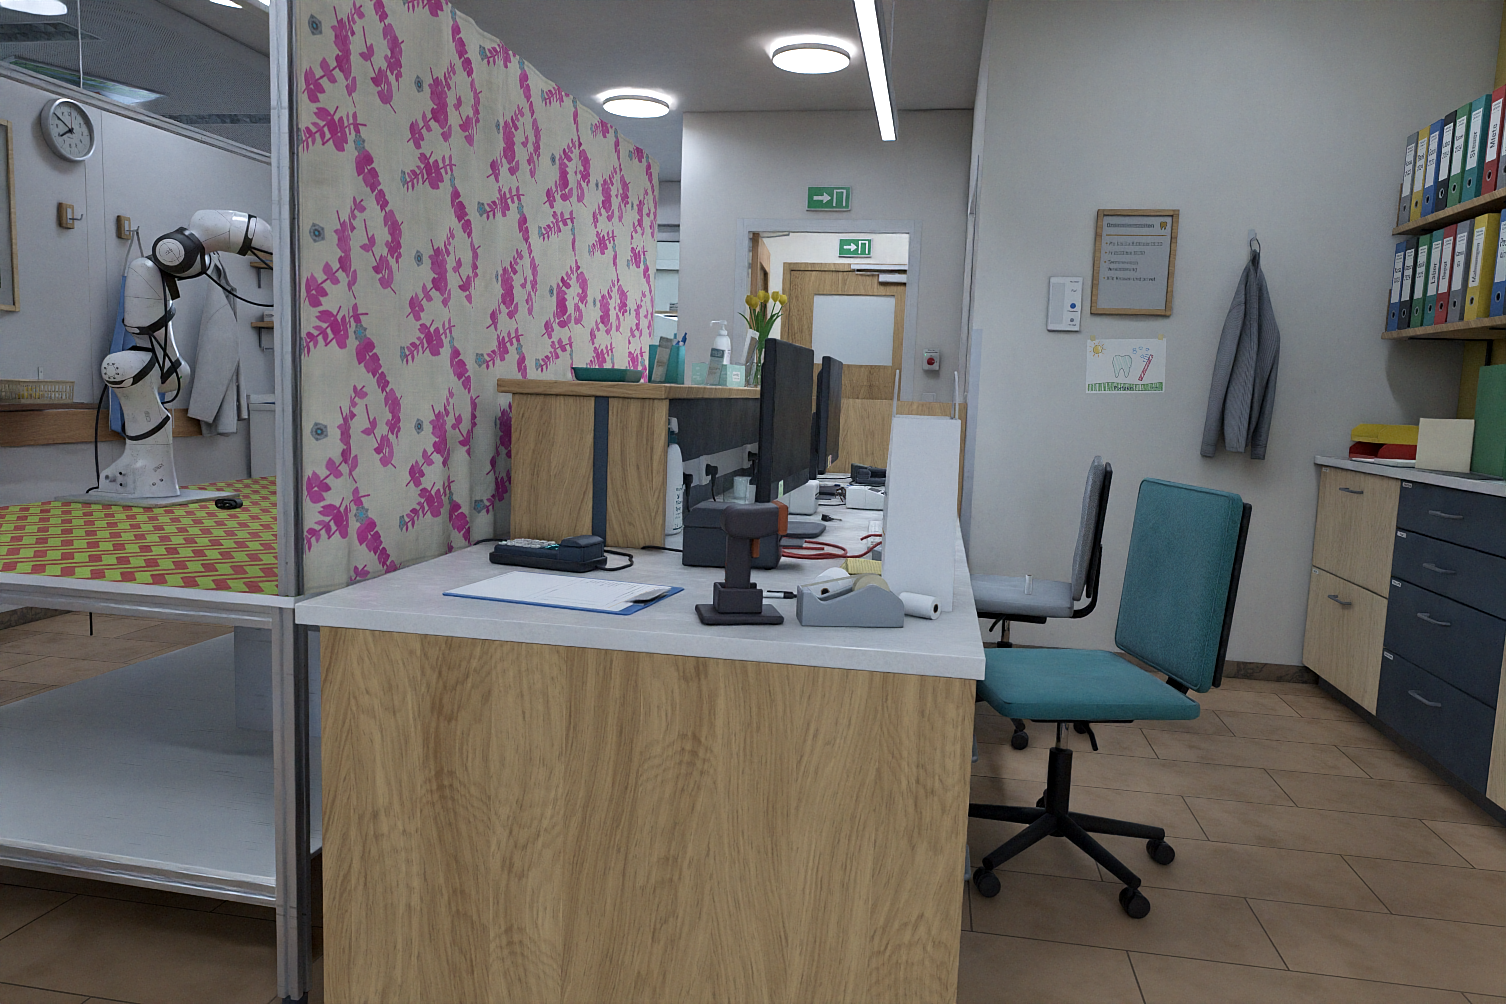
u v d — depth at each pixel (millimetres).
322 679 1535
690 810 1454
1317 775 3095
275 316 1629
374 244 1809
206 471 5379
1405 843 2629
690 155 6630
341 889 1567
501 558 1911
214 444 5427
